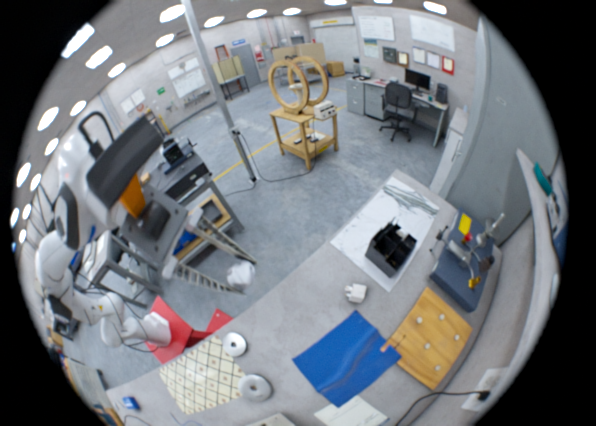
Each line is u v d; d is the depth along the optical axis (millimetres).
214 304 1417
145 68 3072
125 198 118
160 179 1187
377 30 1641
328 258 585
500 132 228
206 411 276
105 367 710
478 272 338
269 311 513
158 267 1763
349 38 4795
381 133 2505
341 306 482
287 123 3171
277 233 1759
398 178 730
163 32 1856
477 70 284
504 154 253
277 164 2413
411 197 653
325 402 296
